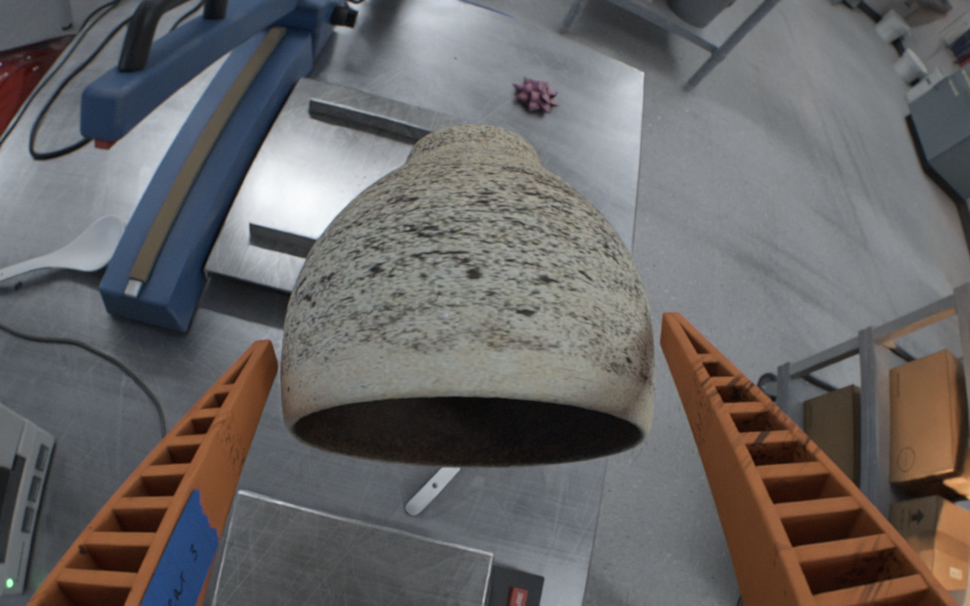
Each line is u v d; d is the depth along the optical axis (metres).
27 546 0.387
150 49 0.248
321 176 0.501
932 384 1.177
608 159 0.649
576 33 1.916
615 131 0.664
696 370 0.112
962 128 2.289
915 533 1.145
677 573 1.605
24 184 0.436
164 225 0.419
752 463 0.090
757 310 1.884
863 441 1.279
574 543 0.548
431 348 0.109
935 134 2.531
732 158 2.020
